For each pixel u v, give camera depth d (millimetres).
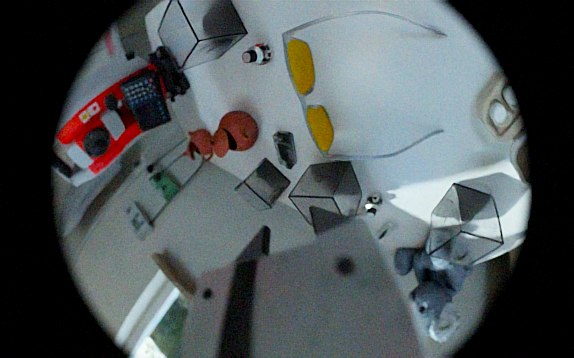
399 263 271
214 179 680
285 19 112
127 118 203
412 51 83
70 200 340
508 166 70
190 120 380
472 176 115
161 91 198
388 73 111
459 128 99
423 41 70
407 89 111
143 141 846
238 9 114
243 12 117
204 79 235
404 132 144
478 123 81
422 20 56
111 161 188
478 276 374
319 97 171
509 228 91
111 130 157
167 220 537
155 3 357
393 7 61
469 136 95
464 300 323
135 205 508
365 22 85
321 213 100
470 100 75
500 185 88
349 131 185
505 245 104
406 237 265
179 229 522
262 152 316
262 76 184
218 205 603
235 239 527
